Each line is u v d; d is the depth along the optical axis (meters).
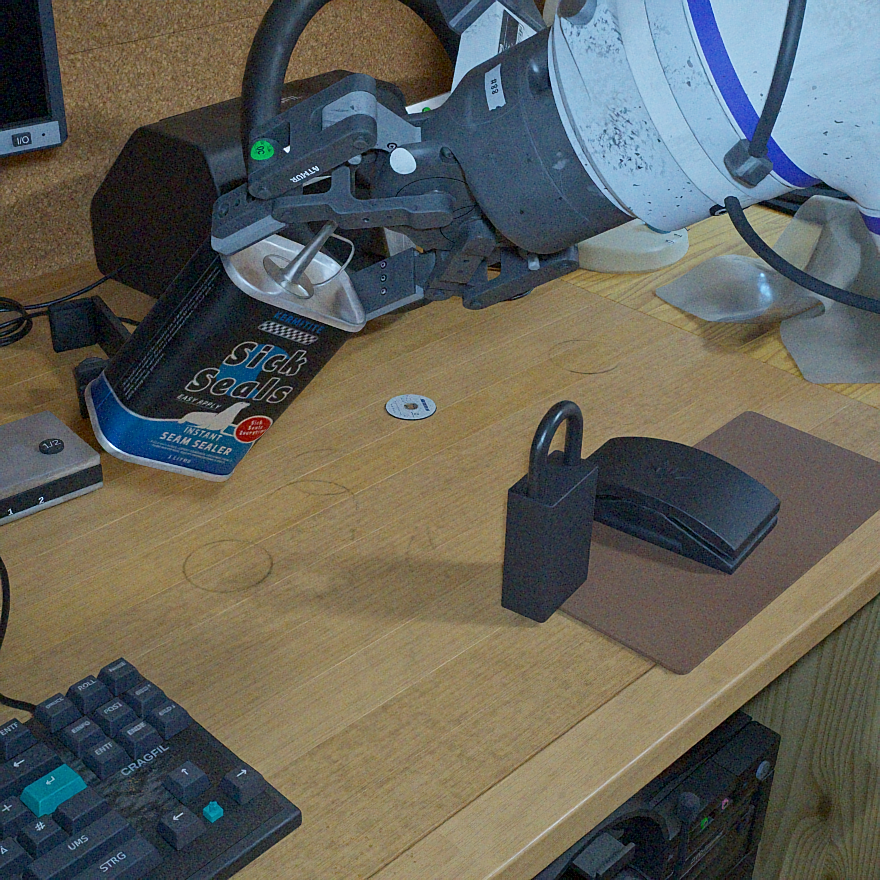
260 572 0.843
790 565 0.857
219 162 1.053
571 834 0.690
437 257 0.571
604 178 0.454
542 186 0.474
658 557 0.861
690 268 1.255
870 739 1.210
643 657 0.783
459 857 0.654
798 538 0.883
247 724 0.728
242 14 1.273
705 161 0.438
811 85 0.407
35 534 0.871
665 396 1.047
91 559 0.850
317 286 0.594
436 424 1.002
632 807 0.794
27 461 0.889
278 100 0.979
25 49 0.787
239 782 0.654
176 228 1.104
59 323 1.068
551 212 0.482
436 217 0.514
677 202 0.458
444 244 0.550
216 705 0.740
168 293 0.583
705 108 0.424
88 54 1.174
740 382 1.069
